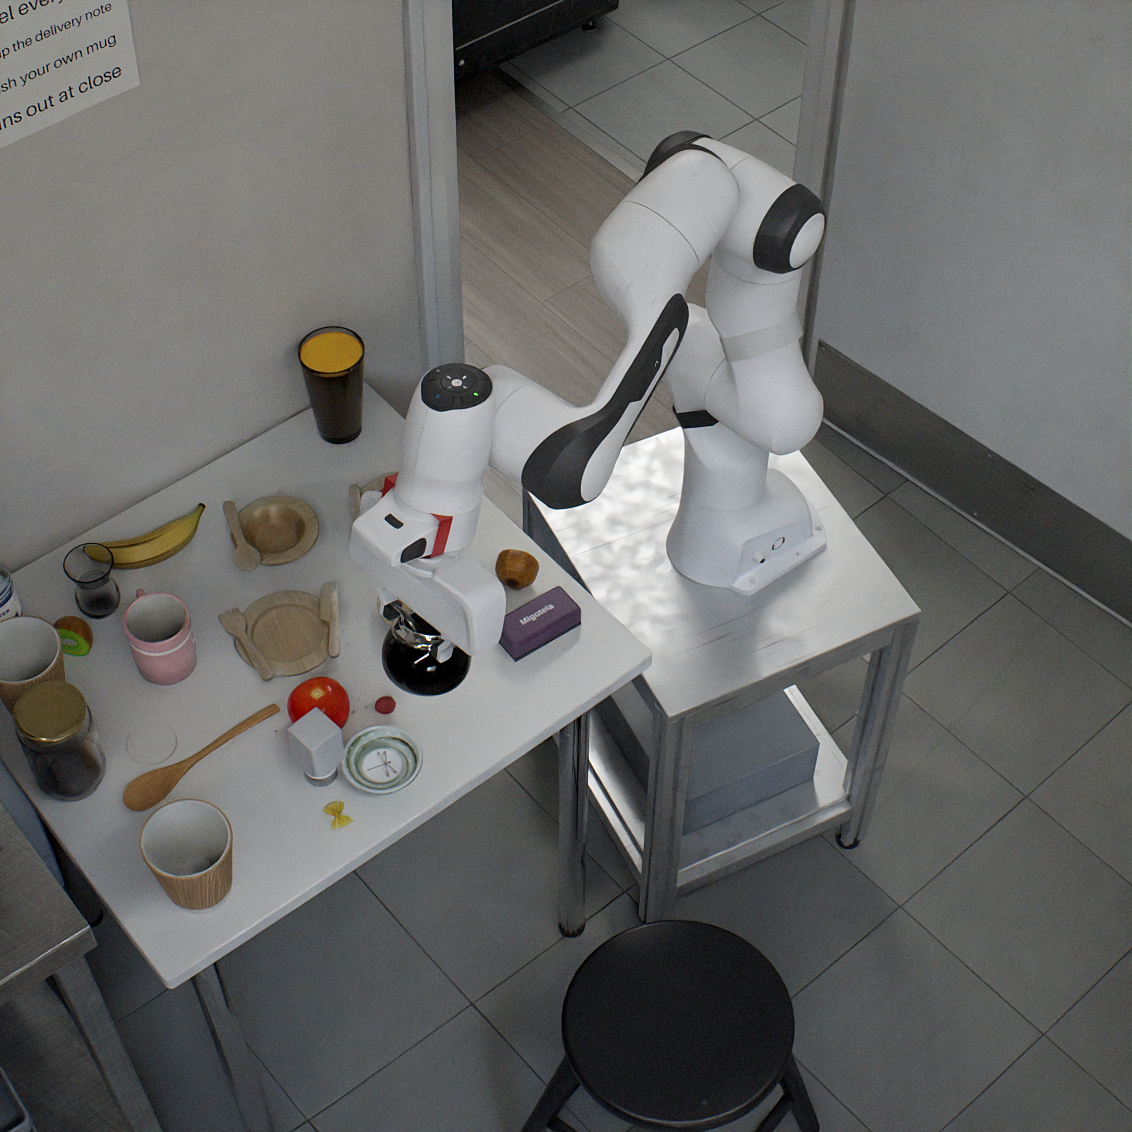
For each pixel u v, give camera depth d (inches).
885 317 131.06
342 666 89.28
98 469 93.90
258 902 79.33
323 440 100.35
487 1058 103.09
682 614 98.09
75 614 90.75
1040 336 120.86
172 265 90.11
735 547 97.65
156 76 83.19
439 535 71.98
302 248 95.94
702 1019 87.69
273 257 94.79
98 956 106.55
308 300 98.37
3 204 80.82
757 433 90.09
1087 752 120.36
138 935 77.68
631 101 171.82
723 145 83.31
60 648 83.98
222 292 93.53
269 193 92.17
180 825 79.00
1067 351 119.71
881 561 101.18
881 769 108.97
